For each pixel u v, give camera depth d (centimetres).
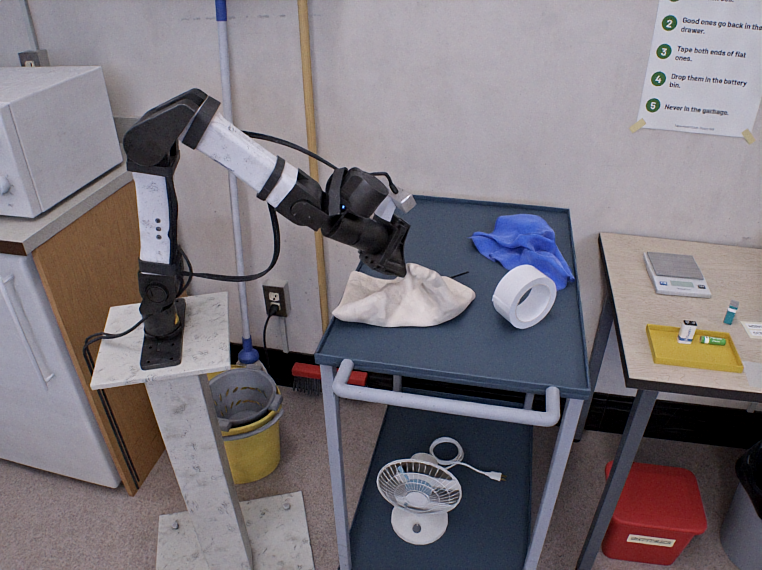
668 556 144.1
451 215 144.8
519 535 144.9
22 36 158.7
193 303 113.6
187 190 175.3
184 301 112.4
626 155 141.5
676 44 125.2
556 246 124.7
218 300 114.4
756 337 113.1
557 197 151.4
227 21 144.8
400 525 146.2
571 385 92.4
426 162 154.2
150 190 87.4
